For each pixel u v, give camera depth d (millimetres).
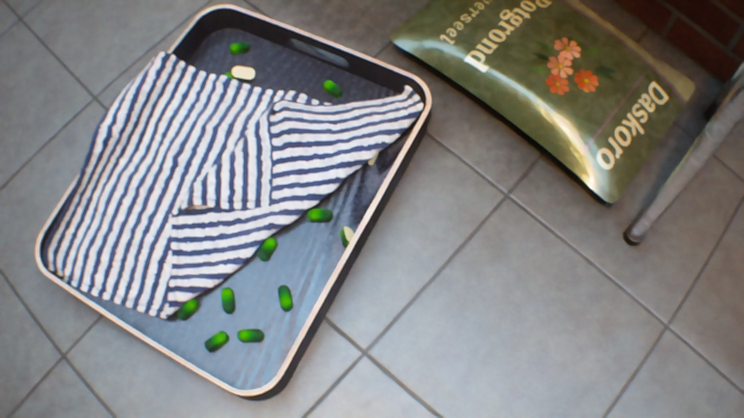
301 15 1025
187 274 821
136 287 823
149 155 895
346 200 886
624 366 815
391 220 888
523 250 876
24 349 798
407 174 916
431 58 935
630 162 875
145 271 825
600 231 890
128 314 814
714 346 825
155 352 807
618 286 858
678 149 947
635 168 878
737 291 858
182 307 808
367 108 925
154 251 826
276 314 822
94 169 850
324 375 804
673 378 808
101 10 1032
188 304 809
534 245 879
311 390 796
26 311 820
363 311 838
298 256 853
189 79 937
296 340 756
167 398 784
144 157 894
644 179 924
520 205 902
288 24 1017
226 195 861
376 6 1035
